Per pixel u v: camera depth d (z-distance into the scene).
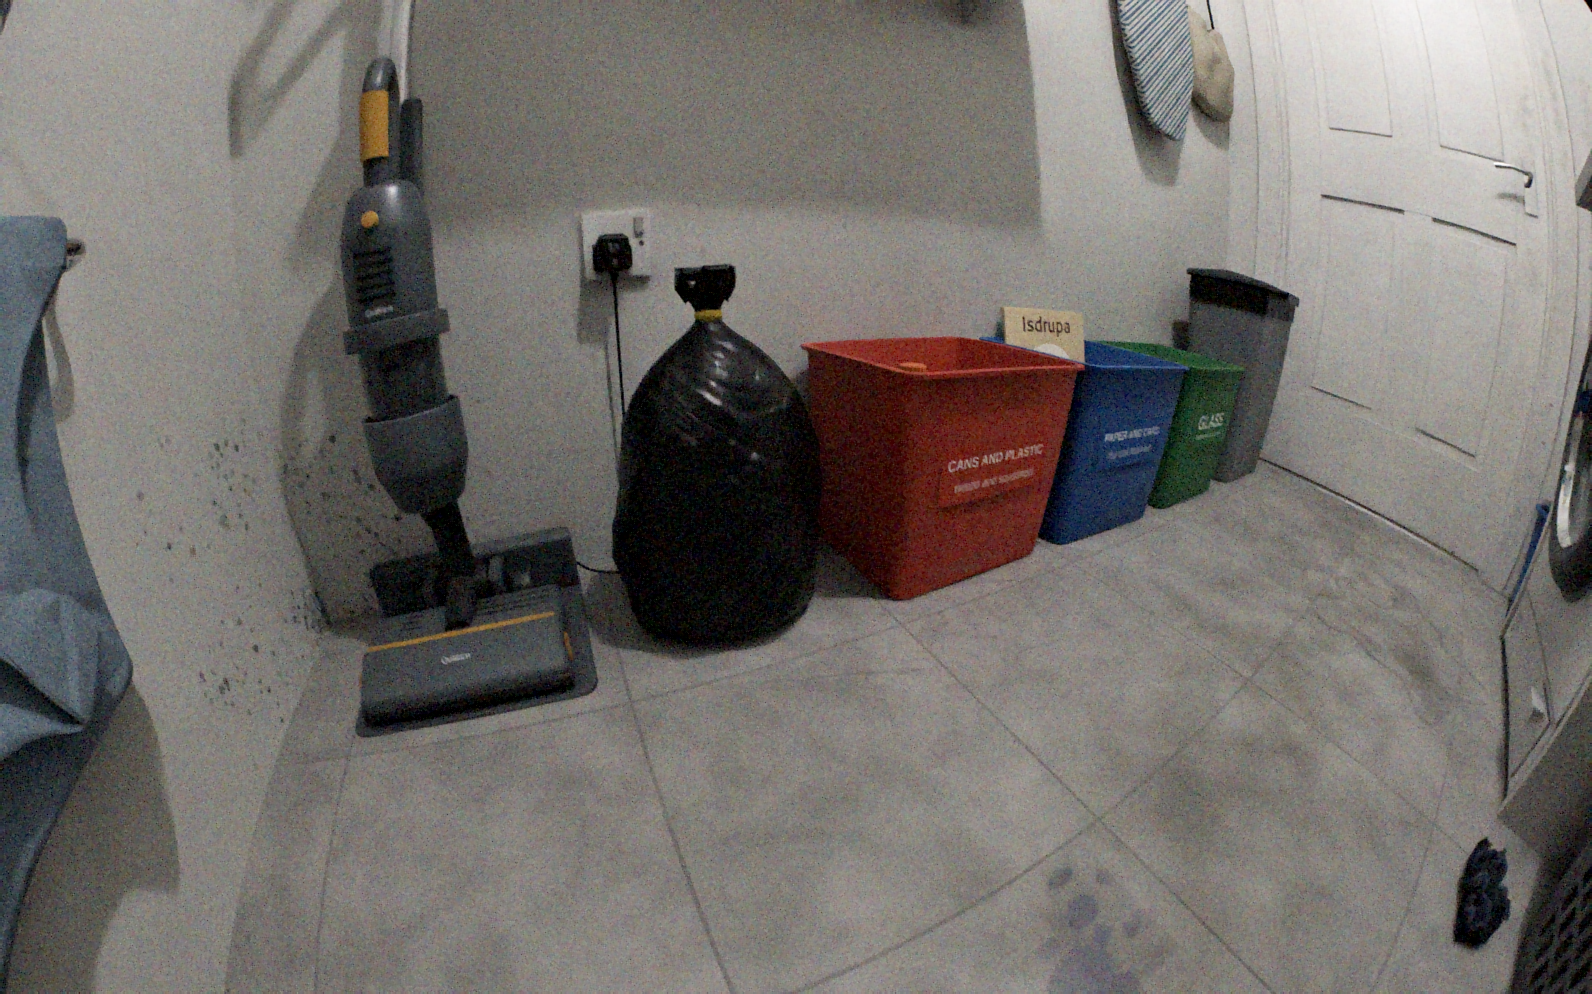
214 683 0.317
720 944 0.302
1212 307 0.954
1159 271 1.017
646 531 0.536
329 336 0.494
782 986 0.273
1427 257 0.555
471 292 0.556
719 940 0.305
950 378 0.555
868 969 0.282
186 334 0.311
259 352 0.452
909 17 0.585
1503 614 0.416
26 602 0.077
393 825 0.356
